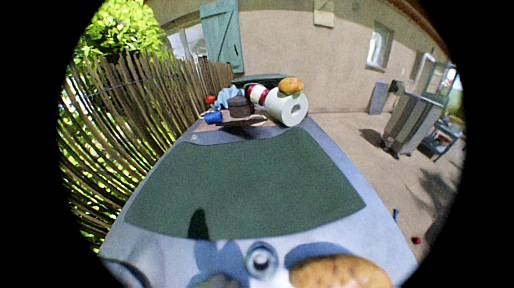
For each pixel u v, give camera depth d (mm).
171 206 111
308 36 1303
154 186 122
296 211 109
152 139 243
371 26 1022
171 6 837
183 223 95
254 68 1620
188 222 98
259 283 57
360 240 73
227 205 119
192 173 168
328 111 2164
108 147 114
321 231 94
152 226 81
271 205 118
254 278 60
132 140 176
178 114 362
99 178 87
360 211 101
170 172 155
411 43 941
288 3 1004
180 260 67
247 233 92
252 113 407
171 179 145
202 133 314
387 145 986
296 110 302
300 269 53
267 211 112
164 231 82
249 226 98
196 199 126
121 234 65
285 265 71
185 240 88
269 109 318
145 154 211
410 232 281
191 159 197
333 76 1692
